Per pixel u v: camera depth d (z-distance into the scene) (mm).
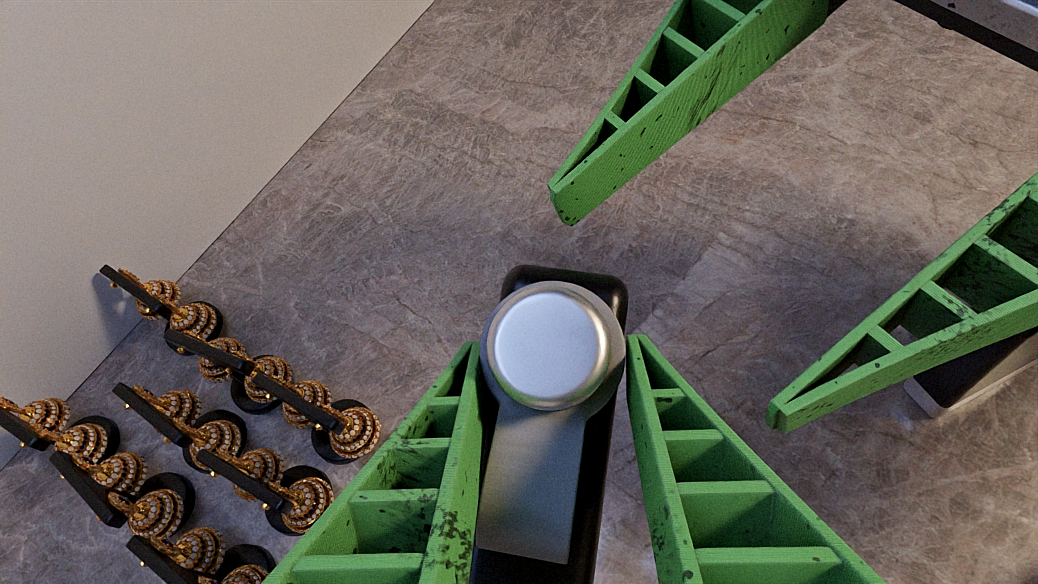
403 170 644
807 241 532
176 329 542
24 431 473
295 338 572
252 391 507
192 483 524
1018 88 567
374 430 483
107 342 591
